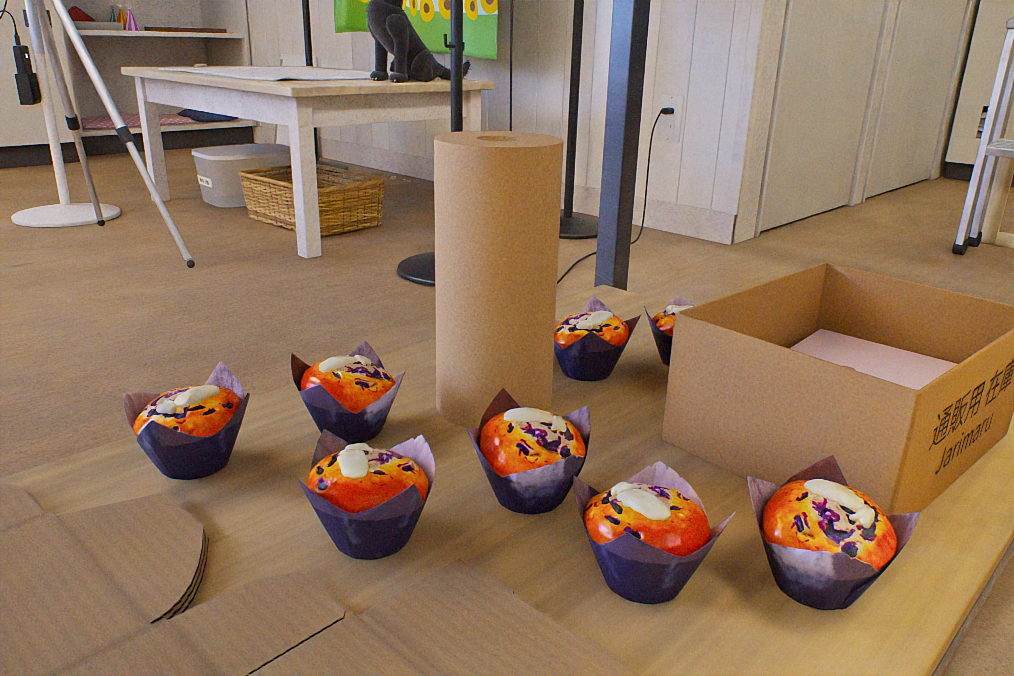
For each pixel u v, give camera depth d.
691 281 1.697
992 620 0.714
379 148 2.939
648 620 0.473
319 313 1.439
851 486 0.559
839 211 2.460
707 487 0.616
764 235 2.123
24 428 1.001
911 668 0.442
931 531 0.568
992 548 0.551
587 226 2.076
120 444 0.654
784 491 0.507
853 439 0.550
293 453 0.647
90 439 0.979
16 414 1.036
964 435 0.611
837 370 0.547
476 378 0.677
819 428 0.568
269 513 0.566
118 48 3.374
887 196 2.731
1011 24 1.777
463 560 0.522
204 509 0.569
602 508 0.483
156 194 1.641
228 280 1.612
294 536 0.541
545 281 0.666
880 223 2.309
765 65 1.897
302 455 0.645
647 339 0.917
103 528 0.529
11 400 1.074
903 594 0.502
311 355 1.252
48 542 0.513
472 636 0.444
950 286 1.715
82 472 0.611
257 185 2.047
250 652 0.428
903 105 2.669
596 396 0.767
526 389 0.688
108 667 0.415
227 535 0.540
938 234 2.193
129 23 3.125
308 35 2.745
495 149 0.605
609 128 1.050
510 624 0.454
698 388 0.642
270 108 1.755
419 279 1.619
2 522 0.532
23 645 0.428
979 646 0.682
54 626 0.442
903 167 2.838
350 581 0.499
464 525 0.559
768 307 0.746
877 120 2.512
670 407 0.669
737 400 0.616
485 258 0.637
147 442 0.579
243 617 0.453
